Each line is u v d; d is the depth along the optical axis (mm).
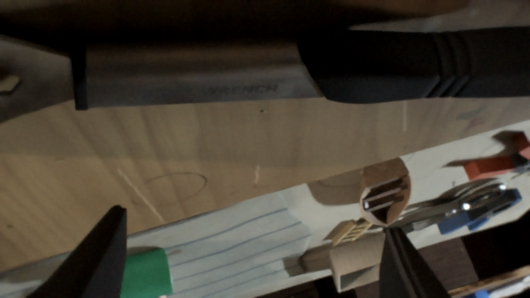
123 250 123
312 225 519
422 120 322
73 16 175
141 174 283
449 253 1859
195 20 192
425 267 111
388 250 122
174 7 184
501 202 605
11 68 176
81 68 177
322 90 208
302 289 2379
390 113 302
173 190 311
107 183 281
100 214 312
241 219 446
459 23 241
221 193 334
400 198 468
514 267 2658
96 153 252
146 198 310
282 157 313
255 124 270
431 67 210
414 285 106
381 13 219
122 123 237
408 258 113
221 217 428
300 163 327
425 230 666
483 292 1861
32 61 175
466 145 445
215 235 461
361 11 214
